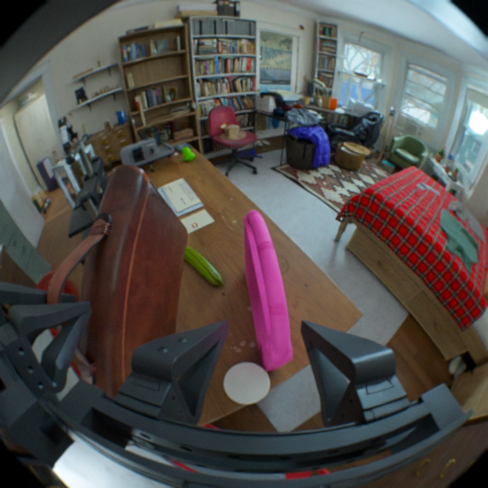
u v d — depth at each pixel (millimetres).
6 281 625
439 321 859
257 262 298
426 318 970
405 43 1289
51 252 1559
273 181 2248
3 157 842
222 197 720
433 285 867
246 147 2911
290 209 1906
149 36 1192
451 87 1156
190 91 1868
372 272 1406
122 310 147
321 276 495
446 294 782
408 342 991
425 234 905
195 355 80
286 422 768
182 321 418
